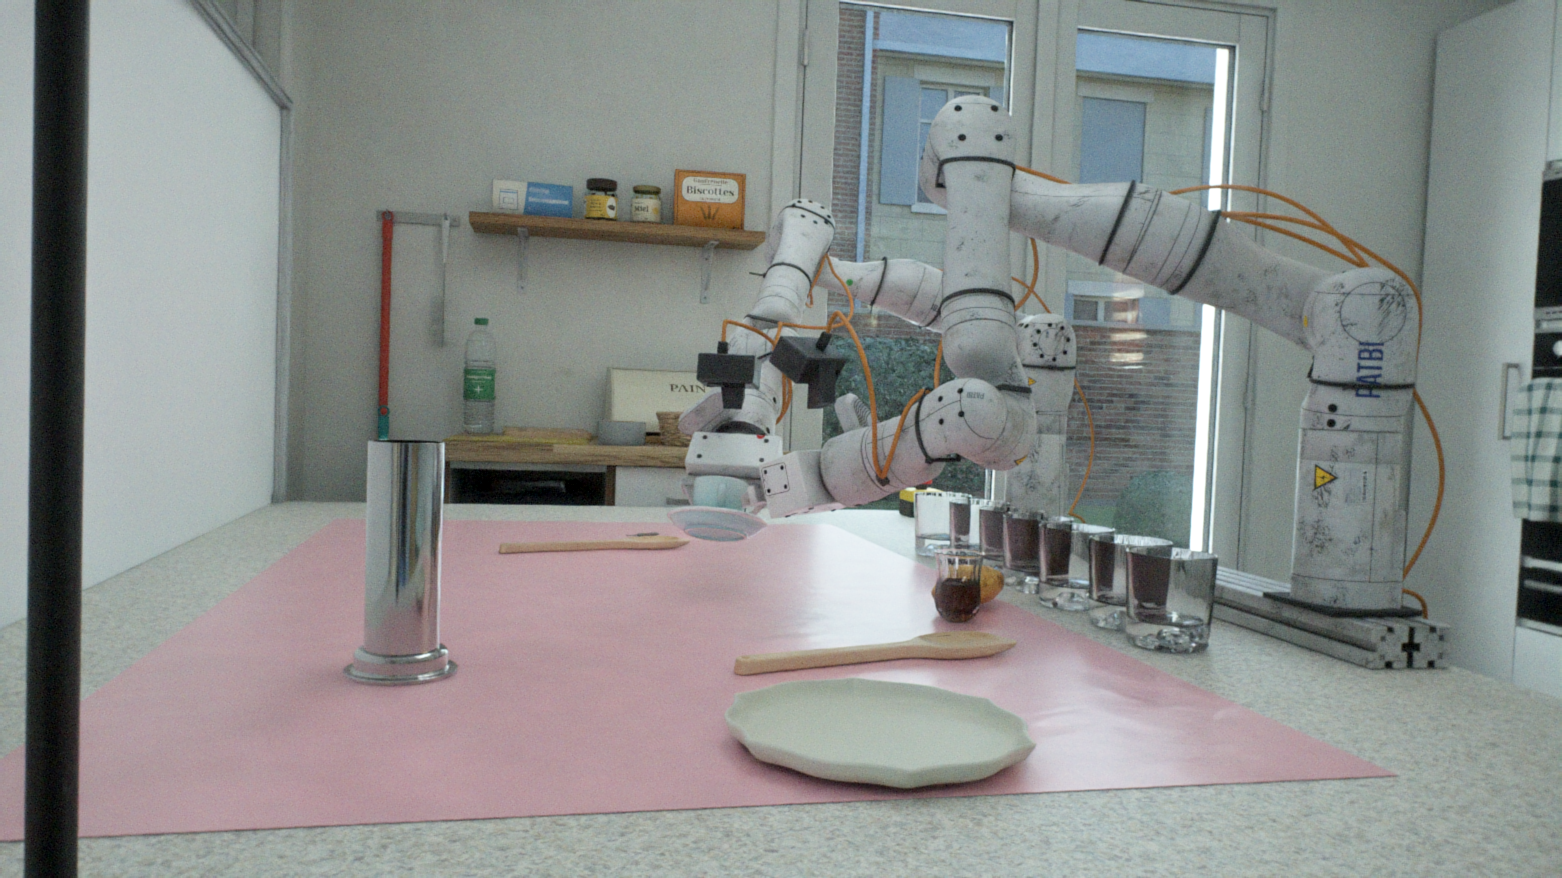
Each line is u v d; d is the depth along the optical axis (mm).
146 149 1313
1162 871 558
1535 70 2912
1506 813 661
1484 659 3014
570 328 2822
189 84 1472
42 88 419
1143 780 691
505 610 1139
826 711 789
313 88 2678
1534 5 2921
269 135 1938
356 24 2690
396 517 847
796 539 1801
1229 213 1113
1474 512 3061
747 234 2718
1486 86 3065
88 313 1152
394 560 848
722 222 2757
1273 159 3172
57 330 424
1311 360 3239
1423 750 781
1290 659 1057
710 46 2858
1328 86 3209
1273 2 3150
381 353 2700
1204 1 3121
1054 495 1758
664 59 2837
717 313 2894
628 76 2821
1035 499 1753
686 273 2873
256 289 1877
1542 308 2855
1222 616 1241
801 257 1620
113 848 537
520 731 740
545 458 2333
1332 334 1080
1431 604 3201
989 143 1115
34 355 423
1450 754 774
